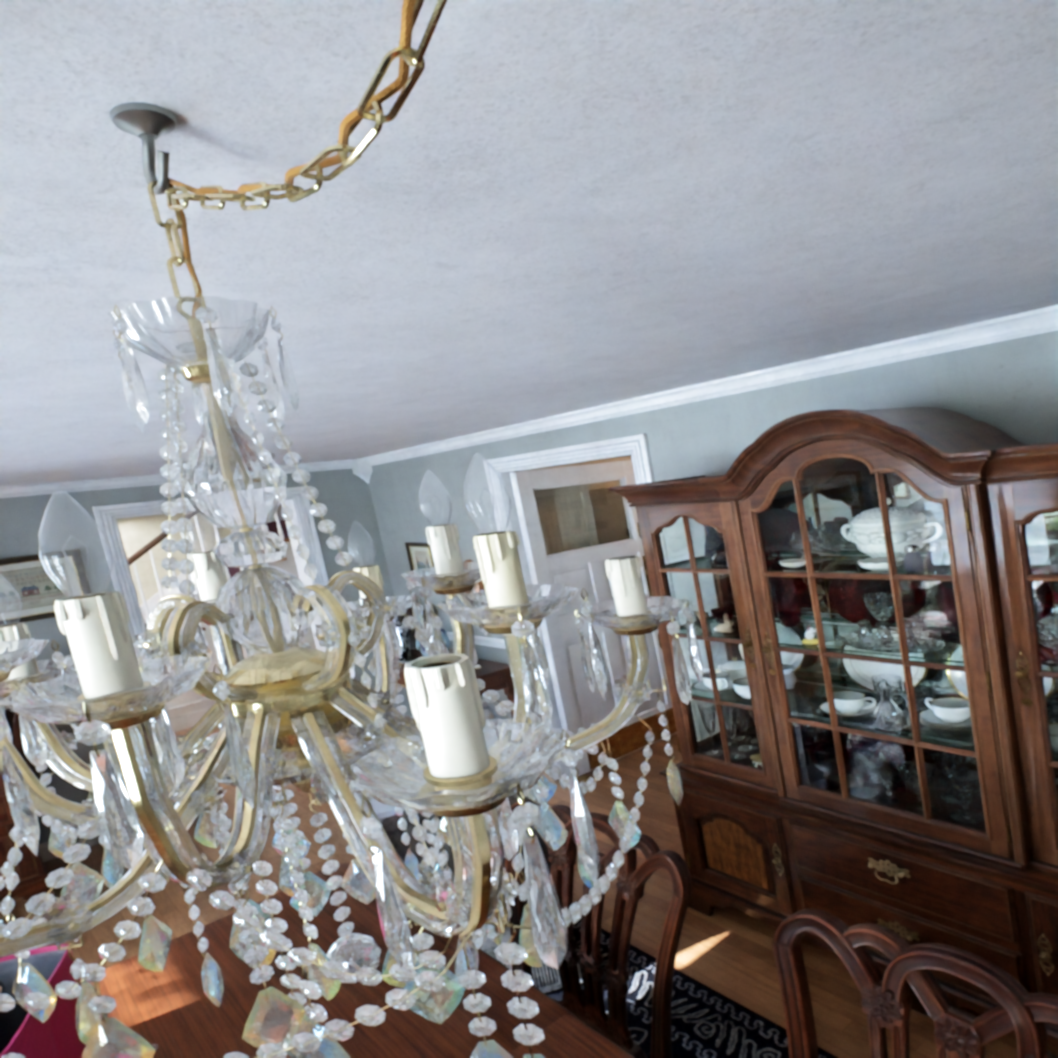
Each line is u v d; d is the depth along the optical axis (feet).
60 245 2.299
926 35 1.676
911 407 6.558
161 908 9.840
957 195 2.827
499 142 1.955
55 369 3.967
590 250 2.981
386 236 2.554
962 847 6.004
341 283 3.033
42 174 1.840
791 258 3.462
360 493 15.177
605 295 3.757
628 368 6.490
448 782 0.988
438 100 1.711
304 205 2.213
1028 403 6.235
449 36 1.476
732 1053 6.312
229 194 1.337
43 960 4.216
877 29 1.629
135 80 1.500
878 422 5.554
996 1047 6.074
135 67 1.458
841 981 7.028
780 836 7.307
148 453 8.964
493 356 5.123
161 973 5.055
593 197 2.418
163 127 1.642
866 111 2.024
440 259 2.873
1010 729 5.536
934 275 4.183
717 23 1.538
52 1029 3.841
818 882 7.090
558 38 1.525
